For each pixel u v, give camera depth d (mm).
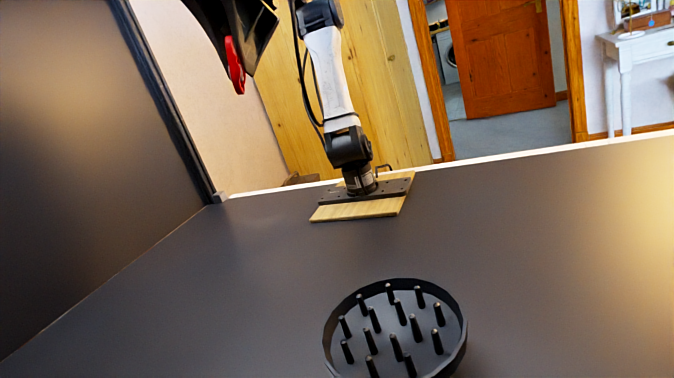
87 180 803
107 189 839
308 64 1790
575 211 515
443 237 559
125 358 534
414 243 569
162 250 876
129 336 583
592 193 541
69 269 749
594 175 583
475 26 3607
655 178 526
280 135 2031
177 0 1566
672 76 2282
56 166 752
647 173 543
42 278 706
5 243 663
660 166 549
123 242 856
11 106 698
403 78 2498
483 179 690
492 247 501
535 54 3463
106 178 840
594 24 2312
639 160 582
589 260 424
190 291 653
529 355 342
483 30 3587
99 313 686
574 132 2615
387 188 743
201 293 634
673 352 304
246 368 440
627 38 1941
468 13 3598
